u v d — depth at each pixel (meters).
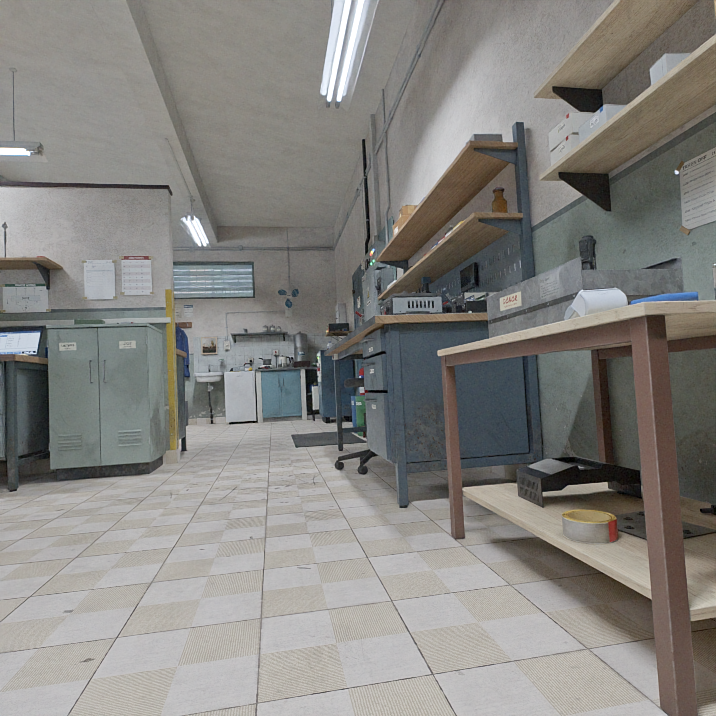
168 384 3.678
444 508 1.975
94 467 3.171
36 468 3.482
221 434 5.953
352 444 4.273
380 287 4.526
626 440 1.653
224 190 6.865
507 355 1.185
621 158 1.568
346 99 3.604
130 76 3.862
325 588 1.251
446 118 3.145
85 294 3.609
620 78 1.612
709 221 1.307
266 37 3.926
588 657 0.888
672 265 1.191
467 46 2.783
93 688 0.870
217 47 4.011
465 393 2.092
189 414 8.064
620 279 1.134
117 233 3.678
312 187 6.916
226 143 5.569
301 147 5.750
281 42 3.991
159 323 3.694
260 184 6.726
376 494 2.288
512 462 2.109
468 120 2.811
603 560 0.933
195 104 4.787
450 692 0.808
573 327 0.903
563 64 1.552
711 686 0.790
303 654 0.946
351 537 1.660
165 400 3.669
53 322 3.533
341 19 2.863
